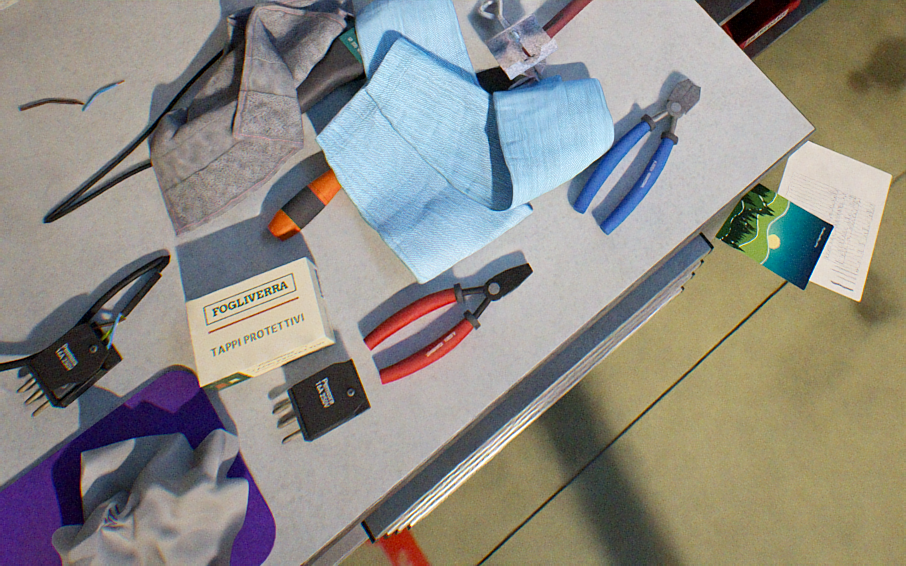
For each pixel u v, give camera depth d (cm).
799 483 158.4
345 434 78.5
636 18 99.7
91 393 79.1
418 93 91.0
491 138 90.6
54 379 77.4
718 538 153.8
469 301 84.4
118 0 97.5
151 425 77.7
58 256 84.5
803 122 94.8
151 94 92.6
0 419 77.7
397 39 91.5
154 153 87.3
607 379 165.0
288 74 89.0
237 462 76.7
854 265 177.2
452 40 95.7
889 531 155.6
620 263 86.8
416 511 94.4
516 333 83.2
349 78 92.6
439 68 91.7
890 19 204.3
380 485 76.8
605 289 85.5
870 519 156.3
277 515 75.4
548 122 89.9
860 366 168.3
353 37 93.3
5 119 90.5
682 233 88.5
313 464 77.3
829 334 170.7
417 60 91.1
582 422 161.3
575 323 83.9
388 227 85.1
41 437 77.2
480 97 91.6
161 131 86.4
